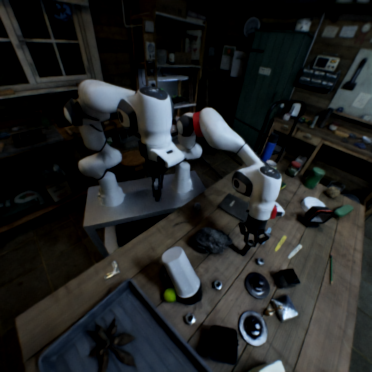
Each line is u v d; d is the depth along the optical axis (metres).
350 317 0.562
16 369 0.843
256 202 0.543
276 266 0.703
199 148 1.077
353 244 0.819
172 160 0.428
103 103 0.535
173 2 1.495
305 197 1.083
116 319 0.511
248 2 2.019
